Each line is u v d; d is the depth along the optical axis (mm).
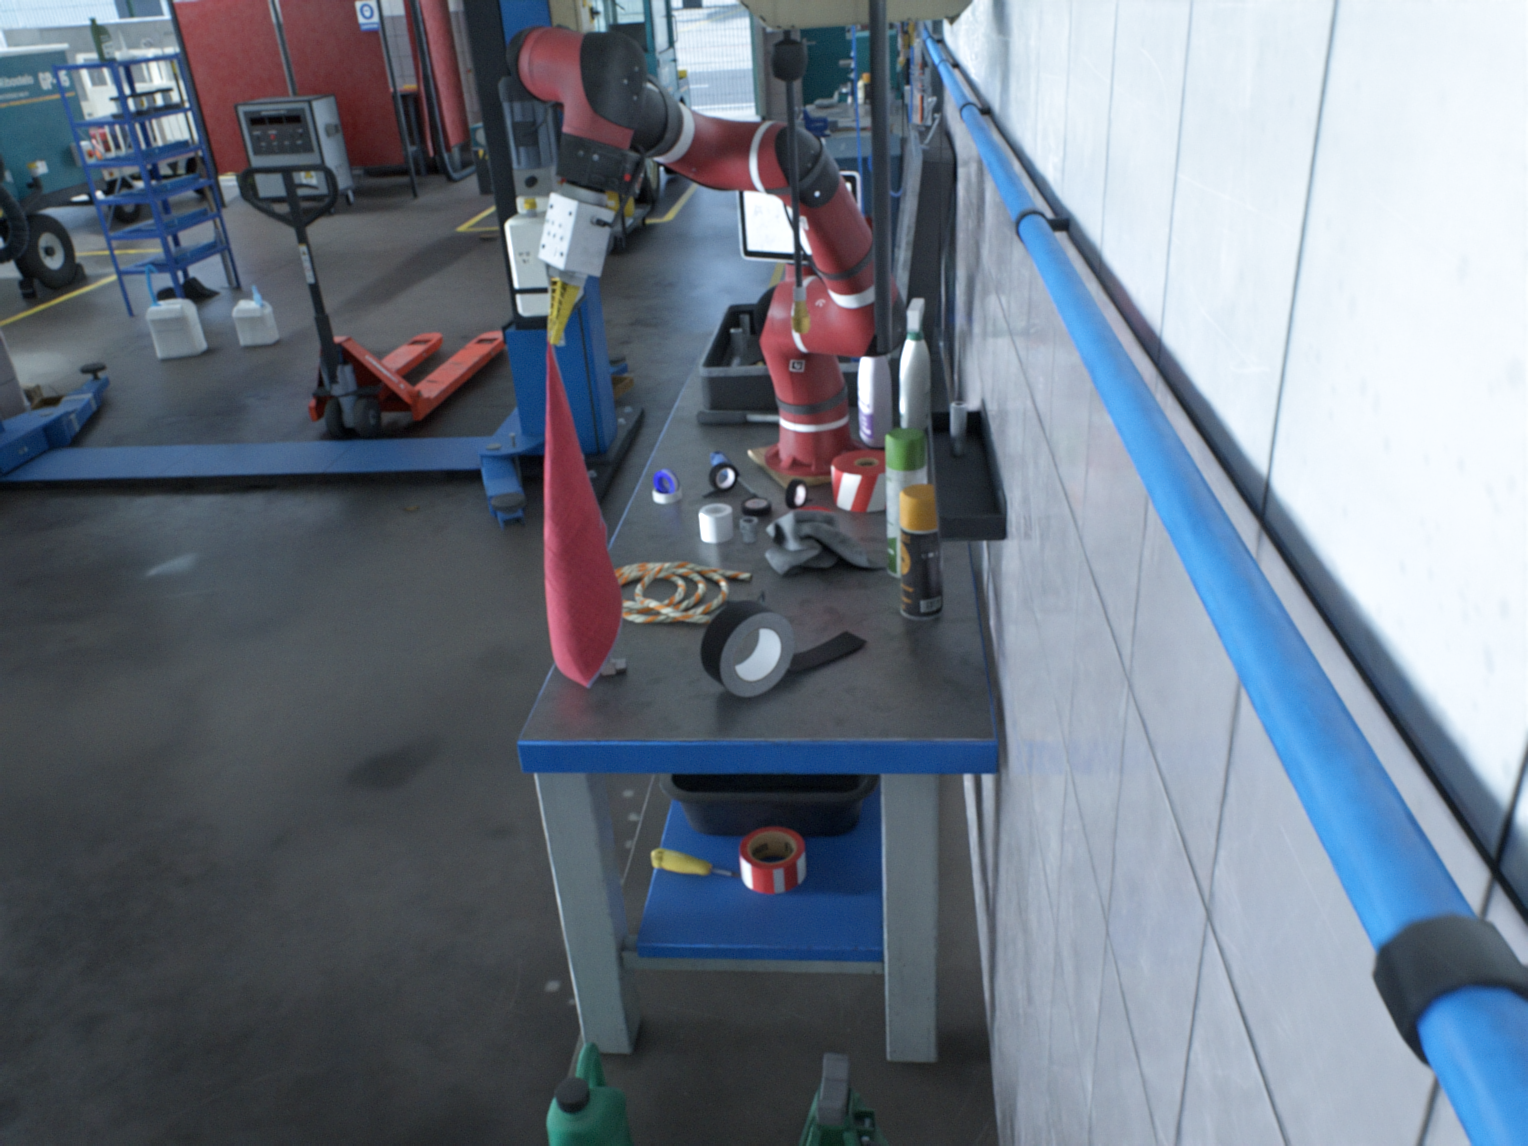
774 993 2055
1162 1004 654
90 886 2752
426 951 2495
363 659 3611
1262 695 340
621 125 1451
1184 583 589
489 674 3484
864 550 1973
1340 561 384
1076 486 930
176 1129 2141
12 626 3959
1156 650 655
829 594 1910
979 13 1823
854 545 1977
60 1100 2215
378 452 5094
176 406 6038
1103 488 811
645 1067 1934
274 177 10910
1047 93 1065
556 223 1507
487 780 3019
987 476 1697
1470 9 294
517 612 3818
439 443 5147
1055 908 1094
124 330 7553
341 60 11149
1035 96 1151
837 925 1857
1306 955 422
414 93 12676
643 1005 2050
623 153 1460
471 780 3023
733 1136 1809
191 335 6830
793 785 2170
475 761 3096
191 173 12436
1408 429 332
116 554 4432
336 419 5354
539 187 4202
